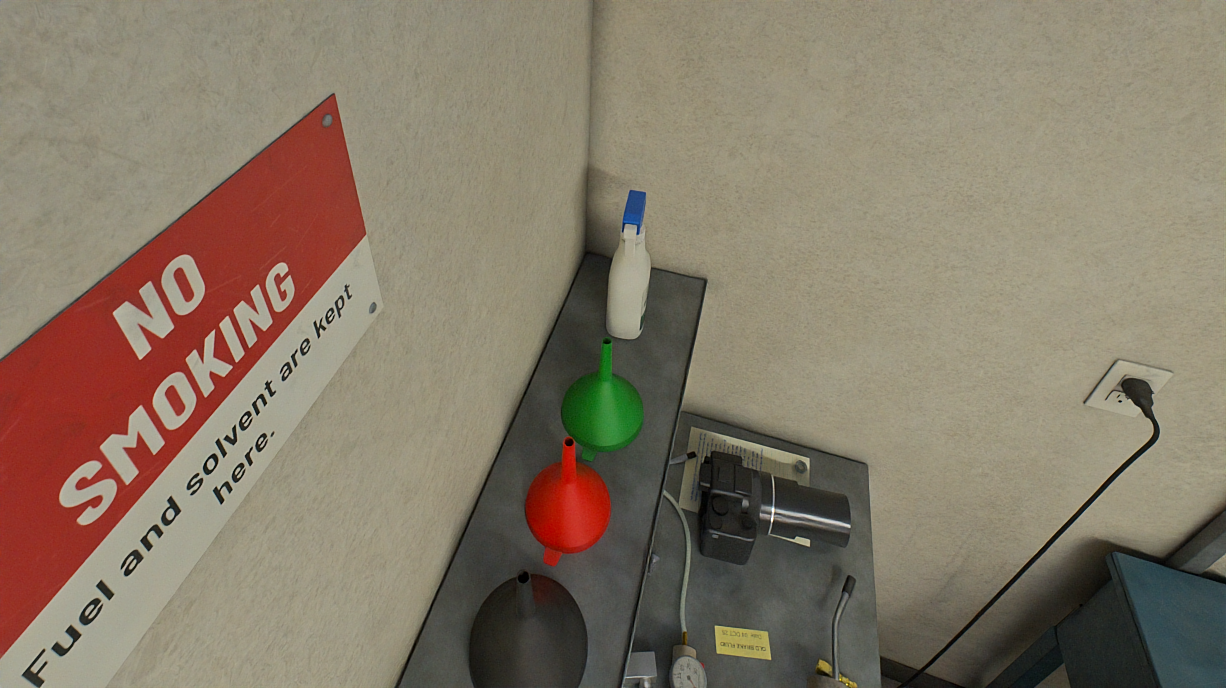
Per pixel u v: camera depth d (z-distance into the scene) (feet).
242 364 1.142
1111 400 3.266
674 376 3.180
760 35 2.859
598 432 2.836
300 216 1.228
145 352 0.937
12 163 0.723
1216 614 3.436
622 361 3.250
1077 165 2.718
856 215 3.190
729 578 3.577
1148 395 3.083
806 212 3.273
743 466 3.756
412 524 2.053
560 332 3.395
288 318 1.247
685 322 3.460
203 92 0.960
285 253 1.204
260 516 1.279
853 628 3.390
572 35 2.794
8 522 0.790
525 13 2.201
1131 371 3.148
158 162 0.906
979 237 3.041
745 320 3.808
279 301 1.211
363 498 1.694
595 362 3.243
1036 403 3.459
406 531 2.016
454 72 1.764
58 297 0.802
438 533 2.304
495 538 2.544
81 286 0.828
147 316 0.929
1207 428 3.206
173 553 1.064
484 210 2.168
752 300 3.707
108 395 0.890
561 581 2.422
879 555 4.645
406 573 2.079
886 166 2.999
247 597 1.287
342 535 1.619
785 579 3.576
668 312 3.516
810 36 2.790
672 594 3.509
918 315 3.394
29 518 0.814
